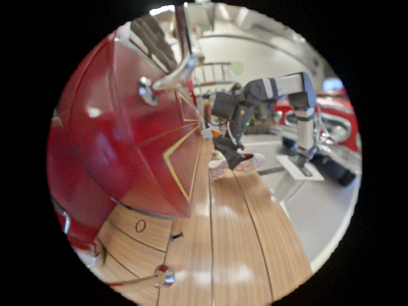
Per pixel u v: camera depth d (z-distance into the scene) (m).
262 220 0.140
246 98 0.129
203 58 0.509
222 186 0.283
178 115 0.199
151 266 0.061
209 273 0.061
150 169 0.084
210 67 1.761
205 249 0.111
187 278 0.051
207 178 0.337
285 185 0.317
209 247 0.115
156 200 0.130
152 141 0.092
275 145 1.776
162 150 0.116
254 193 0.223
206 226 0.164
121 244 0.082
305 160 0.201
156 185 0.099
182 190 0.174
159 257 0.087
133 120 0.058
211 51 1.308
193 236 0.142
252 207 0.183
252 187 0.247
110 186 0.132
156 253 0.094
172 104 0.157
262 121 2.512
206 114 1.082
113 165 0.081
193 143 0.384
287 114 0.830
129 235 0.125
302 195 0.462
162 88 0.067
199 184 0.312
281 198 0.356
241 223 0.152
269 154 1.410
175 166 0.159
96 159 0.075
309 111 0.094
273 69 1.335
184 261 0.086
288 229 0.088
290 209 0.427
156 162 0.098
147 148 0.082
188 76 0.064
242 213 0.176
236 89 1.925
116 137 0.056
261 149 1.681
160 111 0.109
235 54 1.300
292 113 0.720
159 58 0.128
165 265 0.070
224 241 0.122
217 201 0.230
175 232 0.152
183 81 0.067
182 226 0.168
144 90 0.058
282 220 0.115
